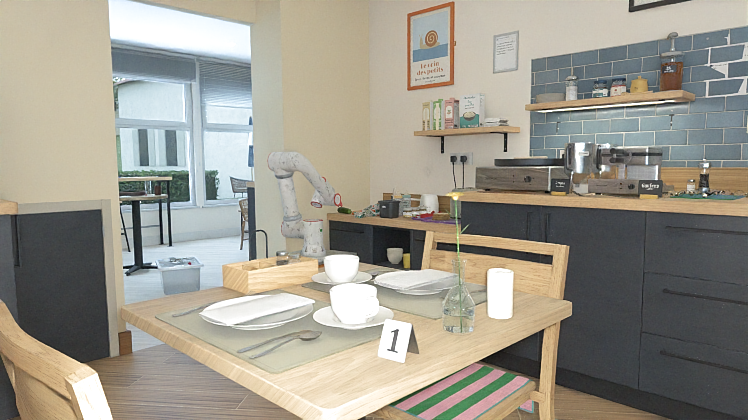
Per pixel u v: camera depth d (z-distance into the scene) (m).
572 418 2.145
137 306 1.118
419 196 3.839
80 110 2.687
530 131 3.198
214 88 7.292
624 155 2.321
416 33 3.756
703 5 2.522
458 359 0.826
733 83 2.456
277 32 3.551
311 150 3.771
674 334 2.056
